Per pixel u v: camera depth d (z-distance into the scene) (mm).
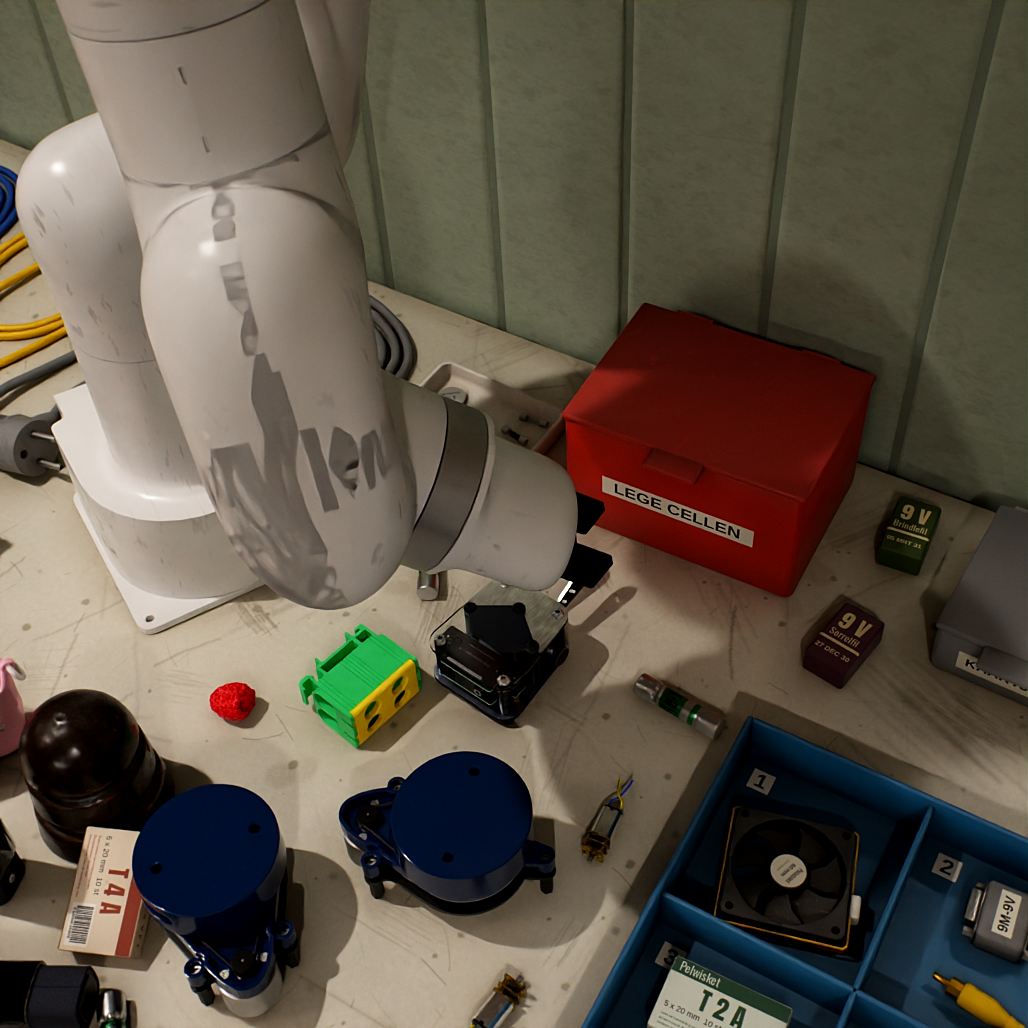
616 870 751
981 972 707
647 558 889
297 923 739
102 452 858
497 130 922
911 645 839
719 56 801
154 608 870
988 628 798
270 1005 700
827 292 870
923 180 787
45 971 699
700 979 693
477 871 690
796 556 837
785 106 802
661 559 888
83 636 865
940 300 831
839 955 714
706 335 889
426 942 729
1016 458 879
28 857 770
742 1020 680
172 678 842
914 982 704
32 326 1045
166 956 730
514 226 971
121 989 720
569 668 836
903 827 758
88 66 511
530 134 910
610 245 936
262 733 814
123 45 494
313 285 513
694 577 878
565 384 995
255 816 714
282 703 827
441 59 909
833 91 780
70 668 849
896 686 821
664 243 911
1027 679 775
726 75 807
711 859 749
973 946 716
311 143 536
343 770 797
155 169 523
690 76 820
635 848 759
